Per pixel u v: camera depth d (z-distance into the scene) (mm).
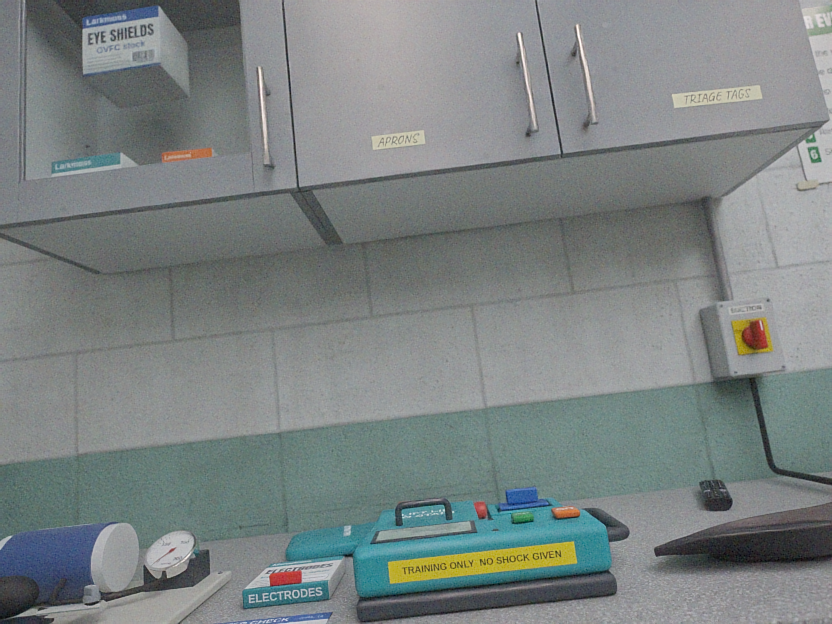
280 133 895
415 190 945
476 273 1183
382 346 1165
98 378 1180
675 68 885
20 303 1215
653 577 609
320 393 1154
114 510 1132
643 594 564
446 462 1120
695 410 1117
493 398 1137
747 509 855
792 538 589
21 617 653
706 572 605
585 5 910
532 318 1162
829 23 1241
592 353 1145
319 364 1164
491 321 1164
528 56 899
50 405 1174
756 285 1154
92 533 733
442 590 582
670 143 877
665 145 885
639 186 1052
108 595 677
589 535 577
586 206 1132
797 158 1196
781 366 1049
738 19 895
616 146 867
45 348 1195
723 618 487
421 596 577
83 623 636
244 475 1133
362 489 1118
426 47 910
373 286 1188
